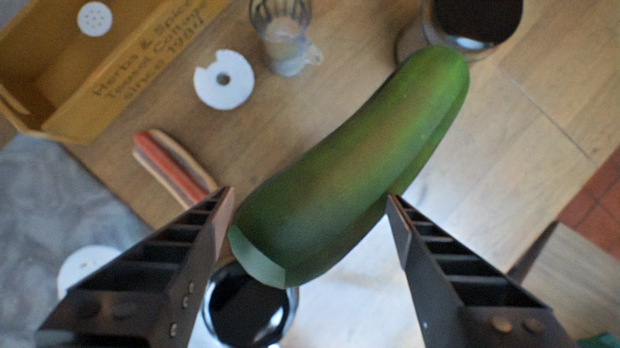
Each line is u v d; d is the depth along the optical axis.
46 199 0.480
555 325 0.084
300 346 0.499
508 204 0.510
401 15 0.502
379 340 0.504
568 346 0.078
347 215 0.147
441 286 0.099
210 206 0.141
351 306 0.502
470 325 0.083
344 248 0.150
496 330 0.081
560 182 0.512
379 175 0.158
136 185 0.490
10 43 0.403
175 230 0.118
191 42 0.491
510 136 0.509
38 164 0.479
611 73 0.515
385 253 0.503
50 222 0.480
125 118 0.488
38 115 0.414
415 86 0.177
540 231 0.512
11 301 0.479
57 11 0.421
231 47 0.493
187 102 0.492
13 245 0.479
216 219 0.127
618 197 1.448
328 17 0.498
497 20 0.343
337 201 0.146
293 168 0.155
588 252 0.711
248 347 0.335
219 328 0.334
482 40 0.343
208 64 0.492
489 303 0.103
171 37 0.447
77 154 0.486
